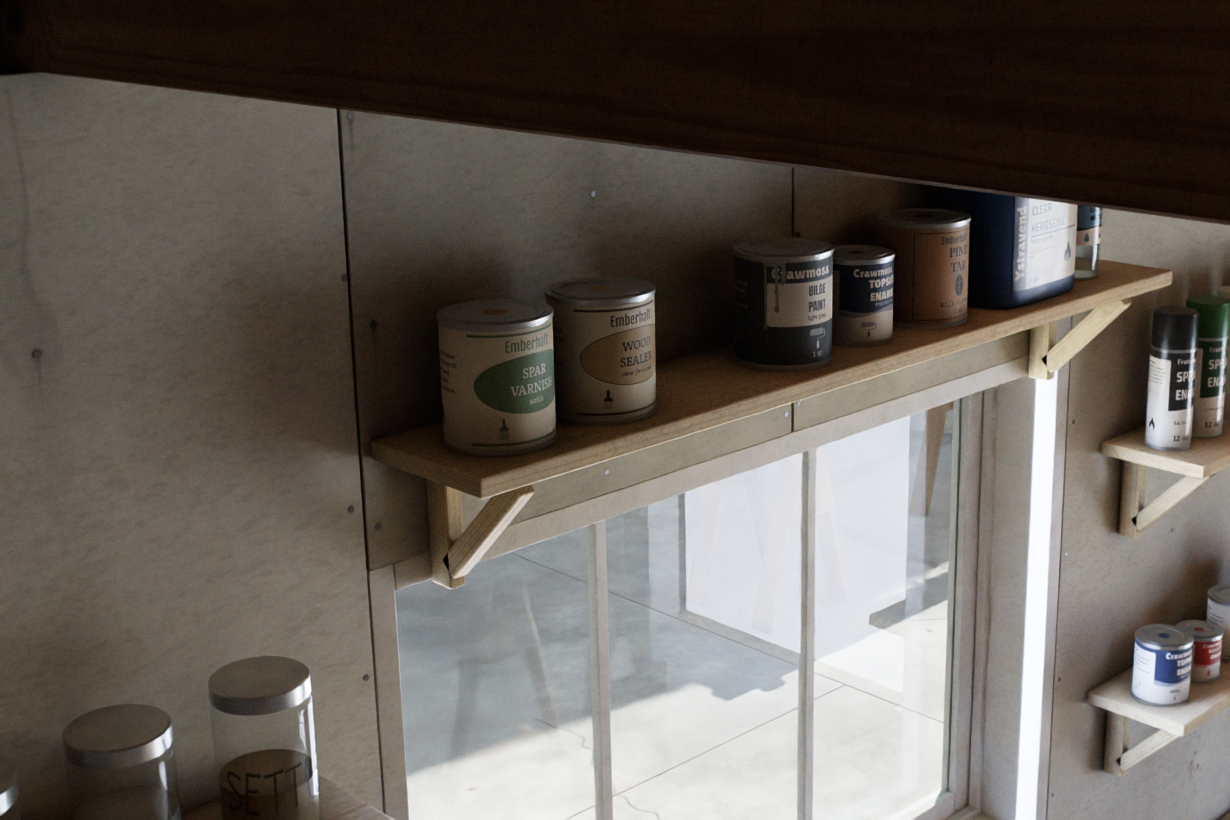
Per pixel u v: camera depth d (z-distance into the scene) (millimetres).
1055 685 2623
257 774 1491
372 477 1672
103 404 1464
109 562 1495
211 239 1506
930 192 2188
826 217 2059
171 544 1534
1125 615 2732
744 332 1876
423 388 1695
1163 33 651
